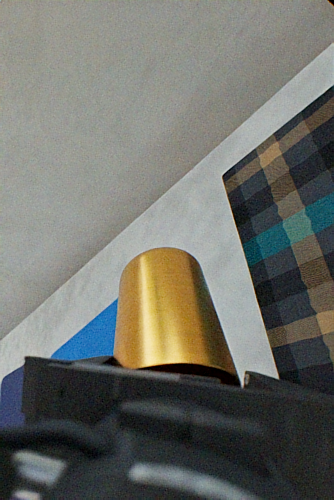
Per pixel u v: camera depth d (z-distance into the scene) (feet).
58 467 0.240
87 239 2.682
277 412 0.289
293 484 0.286
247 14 1.359
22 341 2.571
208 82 1.602
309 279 0.810
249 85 1.612
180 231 1.250
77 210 2.376
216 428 0.192
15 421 2.371
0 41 1.433
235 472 0.168
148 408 0.211
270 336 0.871
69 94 1.629
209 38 1.444
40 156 1.941
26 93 1.618
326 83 0.863
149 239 1.408
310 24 1.372
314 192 0.839
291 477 0.286
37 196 2.248
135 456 0.182
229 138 1.121
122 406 0.217
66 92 1.621
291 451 0.286
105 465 0.184
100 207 2.350
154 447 0.191
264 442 0.182
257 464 0.184
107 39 1.443
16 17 1.368
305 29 1.393
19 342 2.628
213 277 1.075
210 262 1.097
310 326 0.790
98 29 1.411
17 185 2.155
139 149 1.905
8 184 2.148
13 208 2.357
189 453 0.182
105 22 1.392
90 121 1.750
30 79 1.565
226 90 1.634
